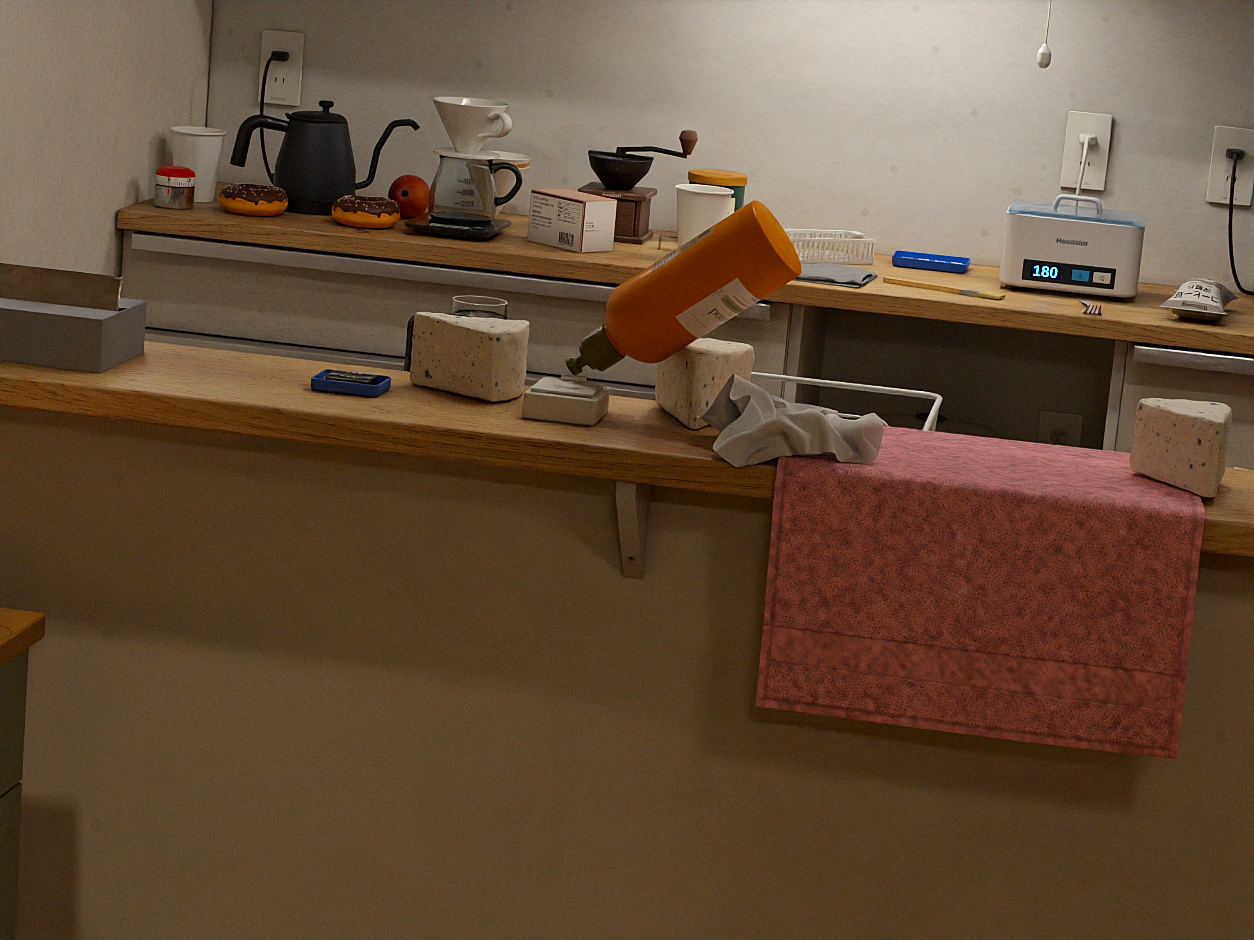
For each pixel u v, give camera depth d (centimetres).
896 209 512.5
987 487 273.9
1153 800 286.8
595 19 515.0
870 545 275.7
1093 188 505.9
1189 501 275.3
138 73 491.7
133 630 300.3
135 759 302.7
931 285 479.4
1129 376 469.7
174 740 301.7
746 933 295.7
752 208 285.6
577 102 518.1
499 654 294.7
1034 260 483.6
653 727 293.5
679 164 517.1
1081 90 504.1
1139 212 506.1
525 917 299.1
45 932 307.7
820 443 276.6
